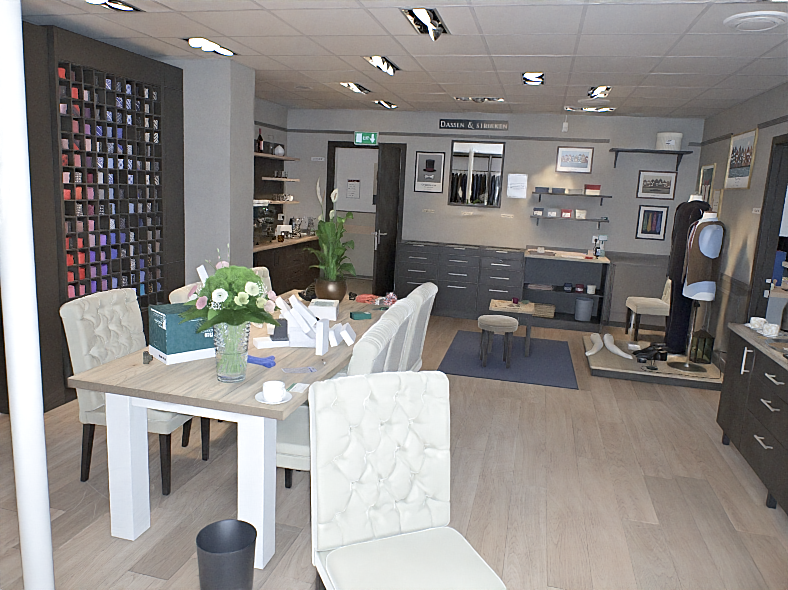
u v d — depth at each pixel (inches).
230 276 95.02
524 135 293.97
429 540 77.57
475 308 294.19
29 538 83.34
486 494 127.18
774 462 121.67
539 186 296.23
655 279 290.21
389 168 290.25
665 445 157.24
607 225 291.50
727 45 143.68
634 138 282.14
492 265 288.71
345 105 296.53
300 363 112.64
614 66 174.44
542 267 301.82
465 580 70.05
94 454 135.45
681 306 230.35
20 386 79.31
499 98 247.26
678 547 111.12
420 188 310.37
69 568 96.15
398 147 309.55
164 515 112.81
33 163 145.91
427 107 287.80
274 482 100.18
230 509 116.16
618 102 240.55
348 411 77.78
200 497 119.87
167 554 101.24
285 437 106.91
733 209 220.93
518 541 110.58
